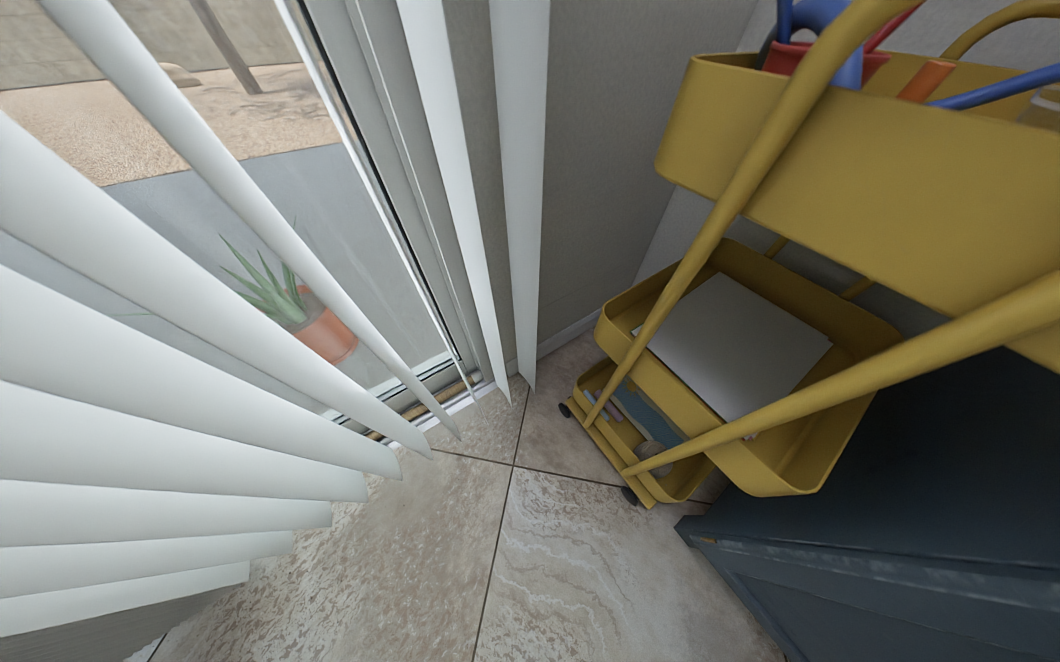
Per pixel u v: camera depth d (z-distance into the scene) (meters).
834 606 0.296
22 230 0.117
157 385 0.215
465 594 0.530
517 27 0.210
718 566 0.461
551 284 0.630
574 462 0.689
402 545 0.574
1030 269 0.112
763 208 0.182
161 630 0.435
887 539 0.239
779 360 0.444
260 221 0.174
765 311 0.514
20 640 0.272
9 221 0.114
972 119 0.108
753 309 0.516
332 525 0.591
